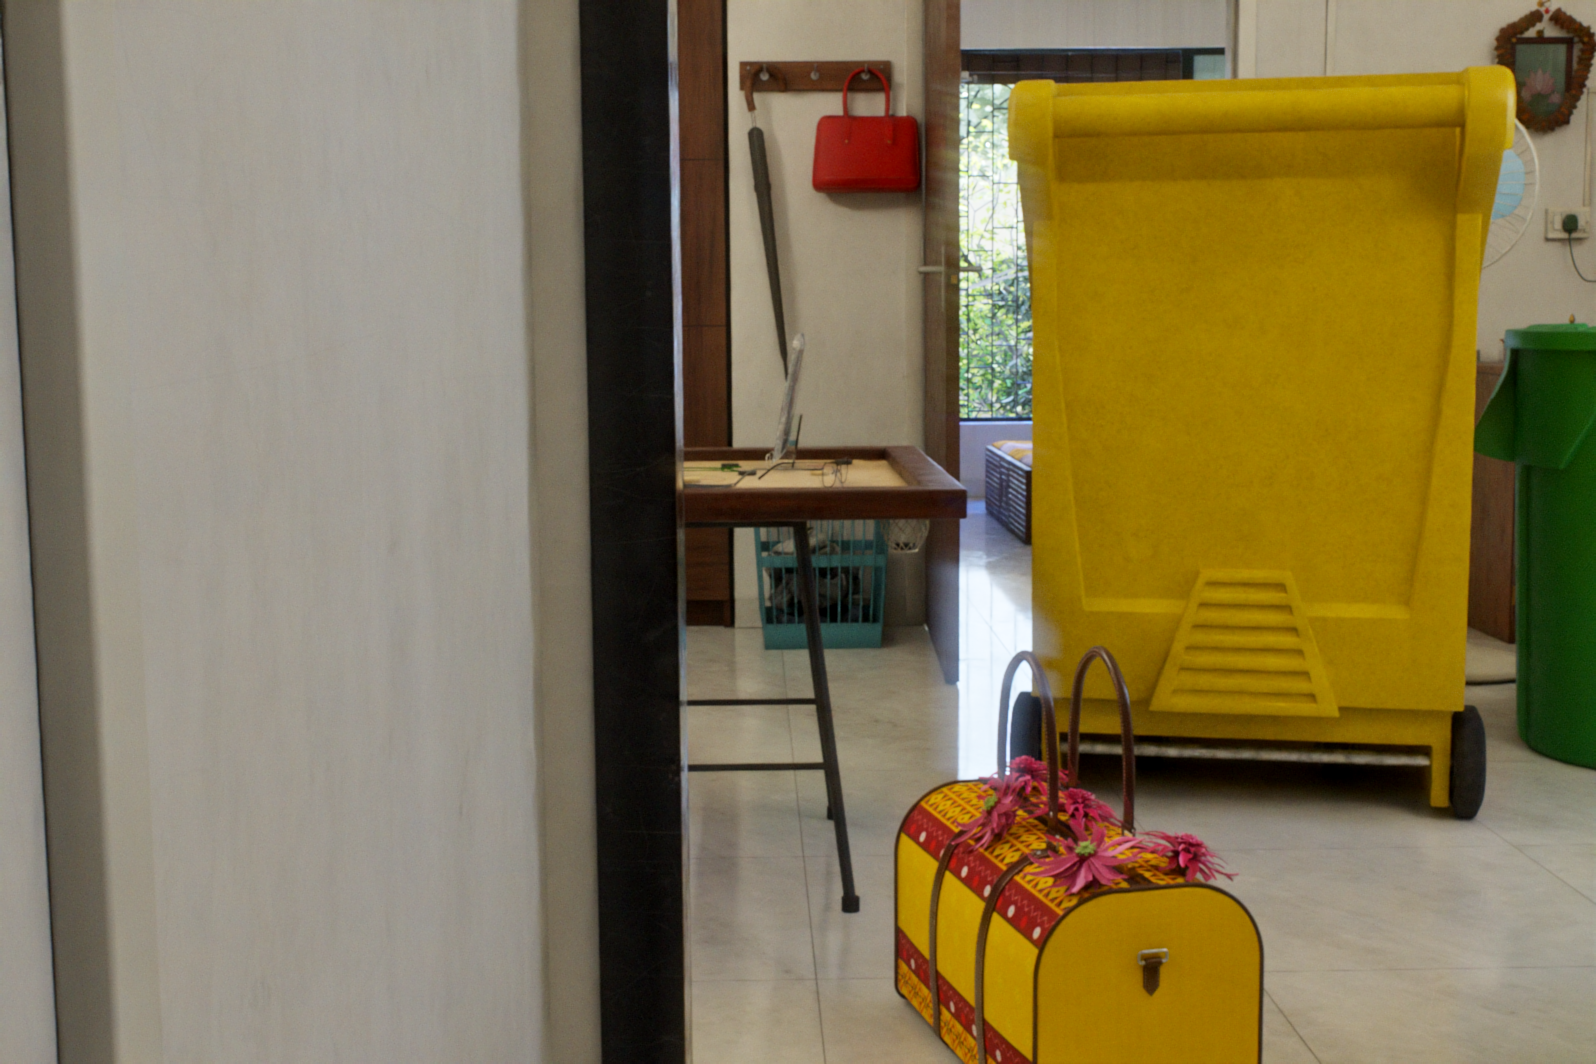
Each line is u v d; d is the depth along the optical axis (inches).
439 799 29.77
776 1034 97.57
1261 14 214.21
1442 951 109.09
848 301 216.79
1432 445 132.72
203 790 16.95
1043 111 129.44
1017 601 238.19
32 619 12.96
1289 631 135.42
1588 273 218.39
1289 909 116.86
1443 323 131.53
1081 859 83.71
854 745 161.29
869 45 213.59
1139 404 136.52
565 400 43.95
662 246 43.29
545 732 44.83
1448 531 132.51
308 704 21.02
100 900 13.18
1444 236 130.77
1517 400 155.34
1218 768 152.24
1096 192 135.18
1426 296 131.53
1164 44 353.41
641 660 44.37
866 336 217.29
